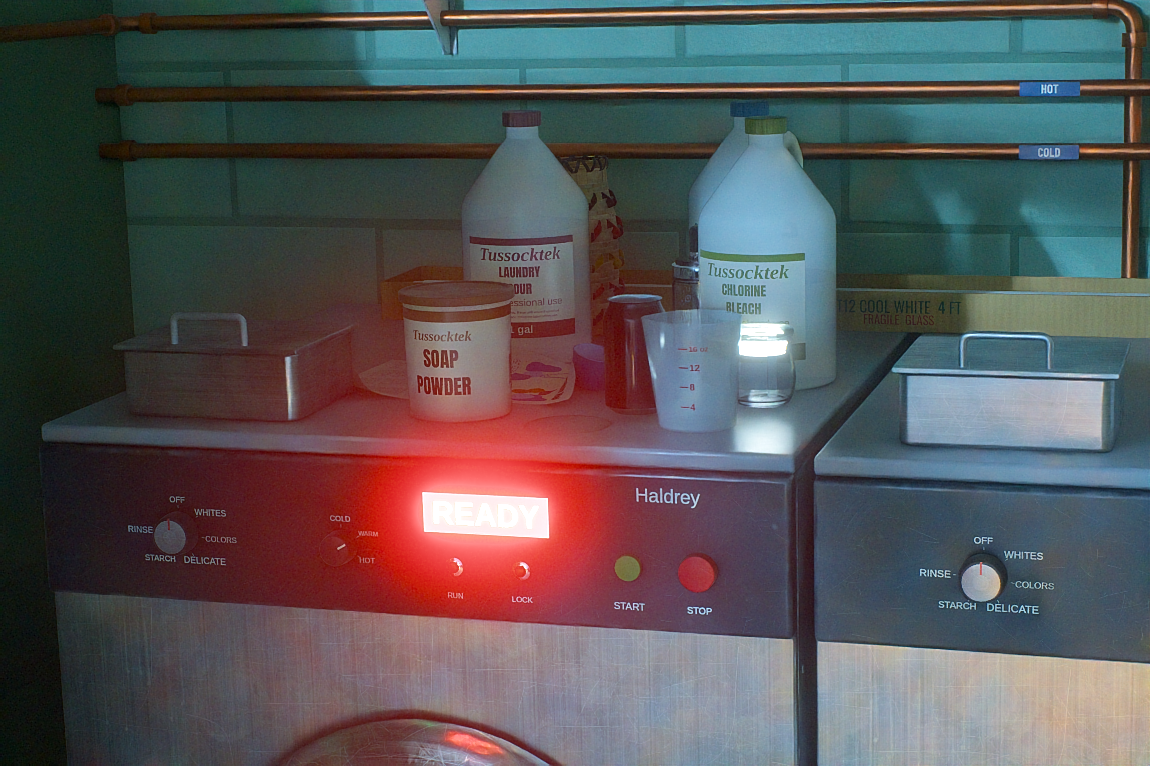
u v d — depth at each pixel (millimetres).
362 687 2312
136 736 2403
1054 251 2963
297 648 2325
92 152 3249
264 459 2281
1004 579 2063
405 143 3133
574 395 2434
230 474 2296
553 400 2390
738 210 2392
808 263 2396
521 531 2210
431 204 3208
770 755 2194
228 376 2344
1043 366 2113
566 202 2583
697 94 2990
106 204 3293
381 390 2487
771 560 2143
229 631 2345
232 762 2374
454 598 2248
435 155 3116
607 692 2232
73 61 3190
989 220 2980
